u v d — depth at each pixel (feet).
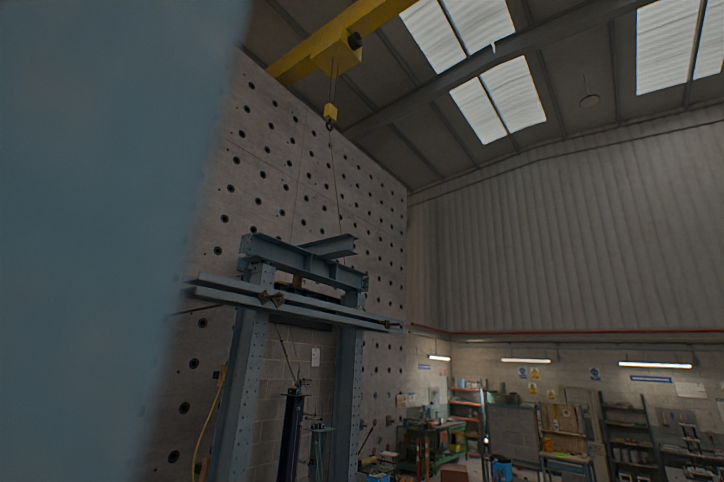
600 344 27.000
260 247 11.687
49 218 1.390
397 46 25.040
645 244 27.491
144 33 1.834
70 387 1.353
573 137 33.156
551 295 30.256
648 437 23.916
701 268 25.054
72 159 1.485
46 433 1.281
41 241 1.359
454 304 35.382
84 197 1.494
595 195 30.710
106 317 1.481
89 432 1.376
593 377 26.636
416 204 42.304
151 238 1.678
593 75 26.804
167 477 12.635
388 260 27.585
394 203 30.060
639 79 26.733
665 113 29.379
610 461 24.686
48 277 1.357
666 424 23.435
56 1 1.547
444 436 24.847
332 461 13.334
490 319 32.754
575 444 19.086
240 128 17.999
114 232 1.559
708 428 22.448
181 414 13.348
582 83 27.645
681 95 27.768
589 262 29.297
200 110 2.016
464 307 34.646
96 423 1.397
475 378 31.773
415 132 33.490
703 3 20.556
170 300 1.698
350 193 24.962
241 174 17.531
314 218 21.372
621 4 19.941
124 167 1.639
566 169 32.822
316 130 23.067
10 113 1.356
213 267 15.426
